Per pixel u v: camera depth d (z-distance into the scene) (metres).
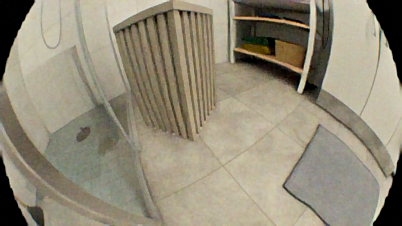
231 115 0.560
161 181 0.350
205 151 0.428
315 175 0.275
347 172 0.218
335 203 0.165
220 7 0.829
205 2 0.749
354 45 0.170
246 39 0.960
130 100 0.751
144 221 0.163
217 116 0.563
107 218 0.084
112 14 0.490
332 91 0.411
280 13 0.725
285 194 0.270
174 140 0.476
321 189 0.230
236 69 1.016
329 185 0.225
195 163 0.395
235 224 0.237
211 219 0.256
